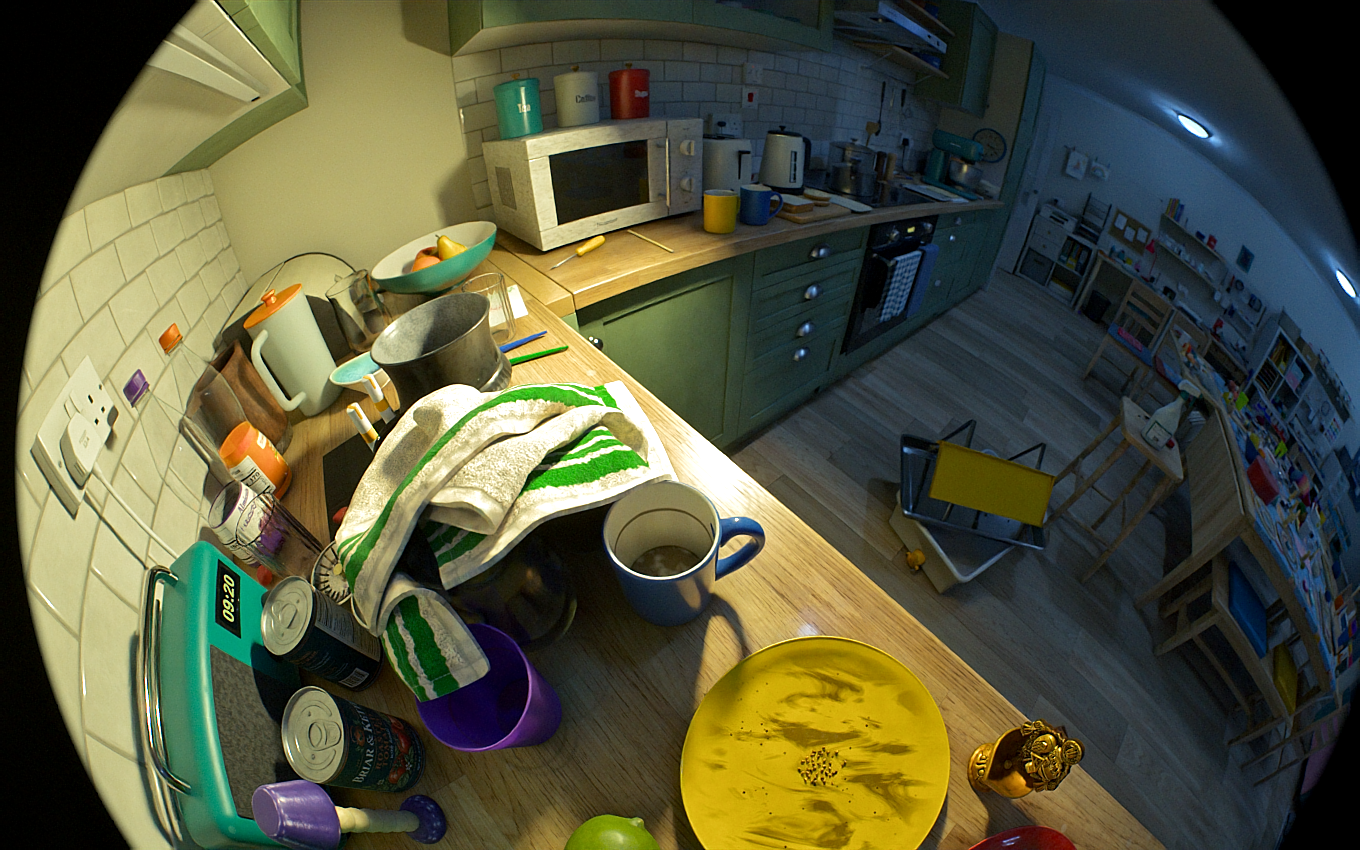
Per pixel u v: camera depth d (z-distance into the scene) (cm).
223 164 30.9
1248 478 65.6
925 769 22.9
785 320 125.9
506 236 93.9
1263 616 51.7
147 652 7.3
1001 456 170.1
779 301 119.0
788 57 112.7
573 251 82.7
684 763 23.6
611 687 28.7
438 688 17.7
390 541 18.9
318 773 13.5
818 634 31.7
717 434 141.8
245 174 38.1
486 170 83.5
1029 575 129.5
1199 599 108.4
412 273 59.0
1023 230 310.5
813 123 144.7
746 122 126.6
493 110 75.1
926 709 25.6
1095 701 92.8
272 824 6.7
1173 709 79.0
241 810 7.4
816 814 22.0
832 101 140.9
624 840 17.8
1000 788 19.1
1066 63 144.1
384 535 19.2
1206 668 84.0
